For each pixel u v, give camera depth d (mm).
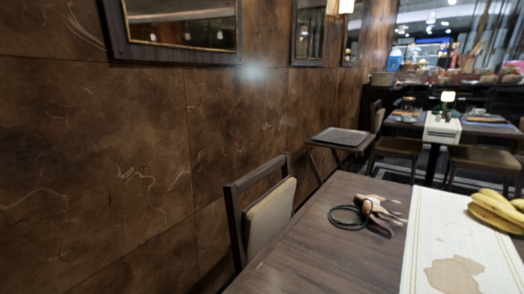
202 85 1101
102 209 833
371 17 3444
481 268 693
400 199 1018
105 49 772
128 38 793
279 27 1558
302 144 2152
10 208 665
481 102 4124
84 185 780
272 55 1539
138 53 830
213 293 1405
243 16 1263
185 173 1096
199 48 1022
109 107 802
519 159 3887
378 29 3936
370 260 696
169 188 1037
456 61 4610
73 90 723
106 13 745
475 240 798
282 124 1787
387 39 4719
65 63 703
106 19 748
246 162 1477
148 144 928
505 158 2377
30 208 693
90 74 750
